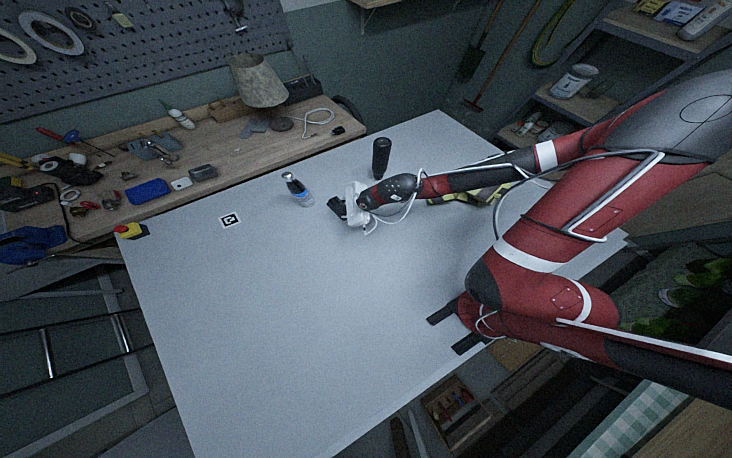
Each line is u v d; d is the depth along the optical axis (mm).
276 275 763
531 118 1584
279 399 606
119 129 997
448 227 852
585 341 339
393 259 792
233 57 794
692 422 646
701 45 793
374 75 1444
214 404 600
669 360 248
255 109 1148
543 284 355
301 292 737
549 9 1190
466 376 1327
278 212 878
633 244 1670
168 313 705
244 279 756
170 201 901
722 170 1077
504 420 1211
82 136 952
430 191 550
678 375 238
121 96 896
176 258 789
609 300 358
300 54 1096
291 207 889
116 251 1125
